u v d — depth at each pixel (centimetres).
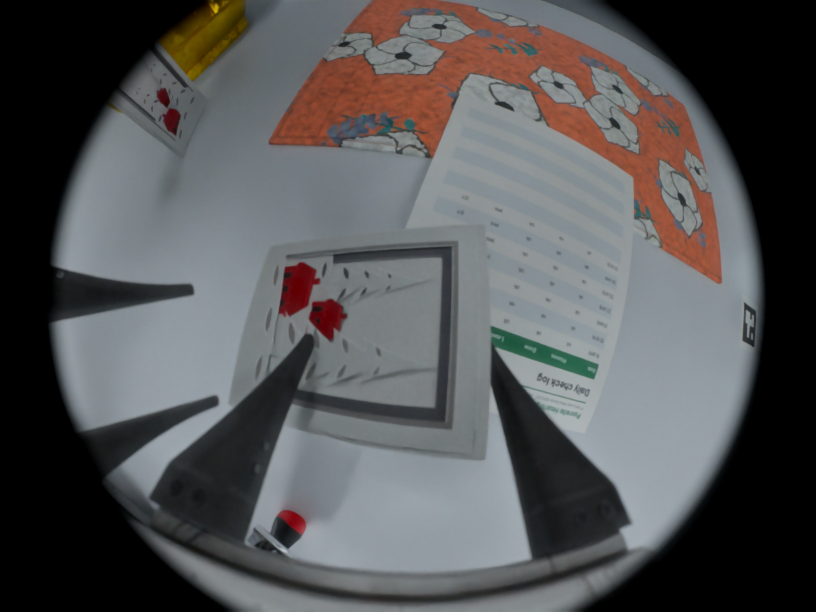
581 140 19.4
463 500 16.7
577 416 17.1
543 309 17.9
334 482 17.0
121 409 17.4
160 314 18.5
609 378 17.5
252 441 5.4
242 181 19.6
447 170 18.8
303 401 10.2
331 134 19.4
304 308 12.3
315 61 21.2
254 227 19.1
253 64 21.7
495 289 18.0
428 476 17.0
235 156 19.9
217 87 21.4
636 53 22.6
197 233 19.2
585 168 18.8
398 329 10.8
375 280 11.9
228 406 17.6
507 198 18.6
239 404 6.3
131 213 19.8
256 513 16.5
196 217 19.4
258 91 20.9
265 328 12.3
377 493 16.9
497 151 18.9
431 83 20.0
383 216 19.0
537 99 19.9
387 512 16.7
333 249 13.3
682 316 17.9
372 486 17.0
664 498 15.6
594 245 18.2
